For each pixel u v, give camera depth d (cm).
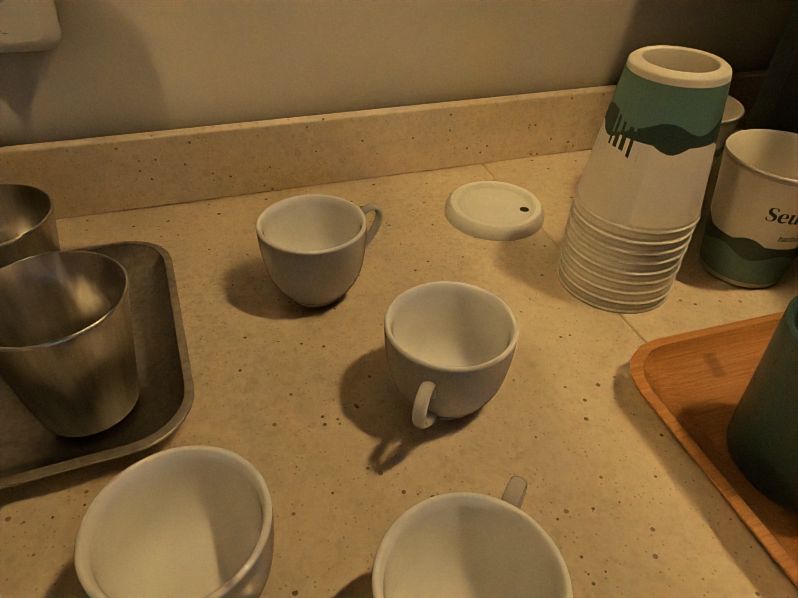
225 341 38.2
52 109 44.8
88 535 22.5
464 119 54.3
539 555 23.0
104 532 23.6
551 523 29.2
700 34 58.6
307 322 39.8
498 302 33.3
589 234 39.6
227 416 33.6
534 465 31.8
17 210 37.4
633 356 35.7
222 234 47.4
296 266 36.9
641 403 35.3
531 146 58.4
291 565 27.3
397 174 55.8
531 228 48.2
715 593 26.9
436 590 25.5
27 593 26.0
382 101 52.5
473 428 33.5
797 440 27.2
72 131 46.2
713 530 29.2
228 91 48.0
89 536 22.5
